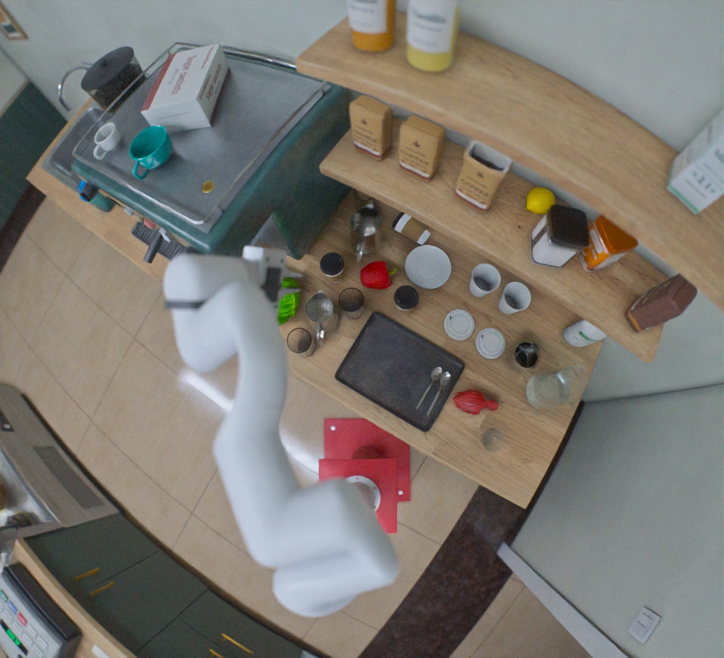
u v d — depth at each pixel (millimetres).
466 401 958
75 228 2275
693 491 758
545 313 1059
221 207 631
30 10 845
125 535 1586
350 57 485
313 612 426
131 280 2146
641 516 927
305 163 767
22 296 2186
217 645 1244
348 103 851
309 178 823
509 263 718
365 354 1051
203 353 440
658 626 570
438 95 460
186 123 678
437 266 1090
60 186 1270
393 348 1052
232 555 1775
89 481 1775
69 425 1958
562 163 431
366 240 1033
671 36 285
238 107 707
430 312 1073
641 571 772
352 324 1075
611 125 447
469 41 490
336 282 1097
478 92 461
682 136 409
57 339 2089
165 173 678
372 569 399
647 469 1034
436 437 999
